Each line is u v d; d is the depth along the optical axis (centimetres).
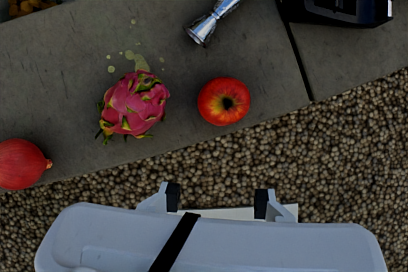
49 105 46.2
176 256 15.4
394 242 81.3
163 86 39.0
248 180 86.5
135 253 16.8
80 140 45.3
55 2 106.0
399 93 88.4
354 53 45.8
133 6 48.0
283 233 17.4
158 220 19.4
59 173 44.7
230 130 44.9
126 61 46.8
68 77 46.7
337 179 85.4
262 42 46.6
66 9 48.2
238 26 47.0
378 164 85.4
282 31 46.7
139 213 20.1
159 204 22.8
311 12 42.1
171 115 45.5
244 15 47.3
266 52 46.3
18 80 46.9
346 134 87.3
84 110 45.9
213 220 19.2
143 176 87.7
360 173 85.3
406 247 80.8
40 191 87.7
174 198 23.3
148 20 47.6
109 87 46.3
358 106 88.4
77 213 20.0
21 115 46.1
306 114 88.7
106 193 87.2
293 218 19.5
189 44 46.9
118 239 17.8
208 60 46.5
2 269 84.1
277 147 87.6
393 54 45.6
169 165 87.9
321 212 84.1
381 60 45.5
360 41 46.1
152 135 41.5
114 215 19.9
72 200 87.1
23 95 46.5
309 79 45.7
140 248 17.1
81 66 46.9
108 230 18.6
